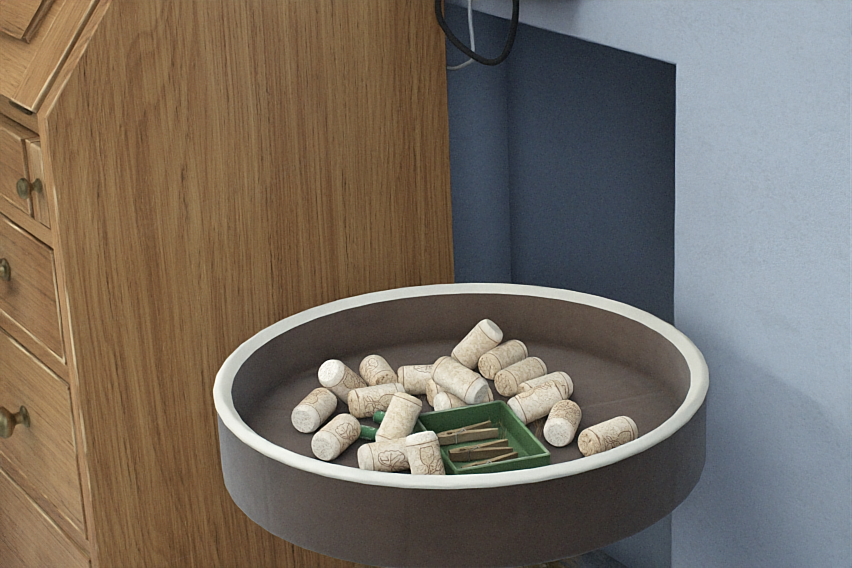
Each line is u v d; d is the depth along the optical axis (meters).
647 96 1.992
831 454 1.383
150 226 1.559
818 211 1.335
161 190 1.555
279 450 1.257
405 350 1.553
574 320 1.524
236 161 1.588
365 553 1.239
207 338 1.622
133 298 1.570
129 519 1.631
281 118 1.600
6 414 1.693
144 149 1.535
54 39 1.518
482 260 2.283
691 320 1.495
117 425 1.597
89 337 1.557
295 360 1.500
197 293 1.604
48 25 1.539
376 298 1.539
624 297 2.114
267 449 1.263
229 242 1.607
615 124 2.054
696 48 1.412
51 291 1.565
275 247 1.635
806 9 1.298
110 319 1.563
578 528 1.235
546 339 1.544
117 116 1.513
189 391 1.628
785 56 1.328
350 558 1.247
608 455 1.229
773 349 1.414
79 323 1.548
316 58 1.603
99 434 1.589
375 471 1.218
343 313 1.525
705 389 1.329
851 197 1.302
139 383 1.597
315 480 1.239
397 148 1.677
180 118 1.546
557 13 1.559
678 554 1.586
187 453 1.645
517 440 1.364
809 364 1.382
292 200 1.631
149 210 1.554
